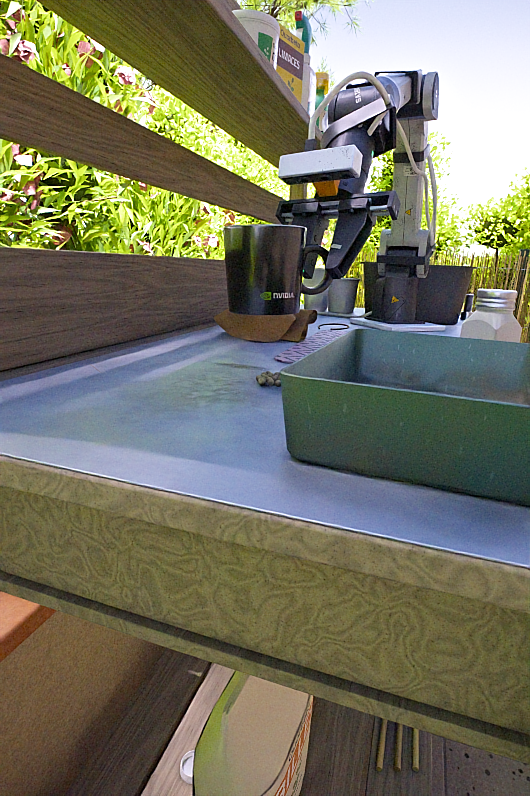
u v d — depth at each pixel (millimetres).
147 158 641
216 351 610
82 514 326
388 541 203
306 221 554
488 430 224
